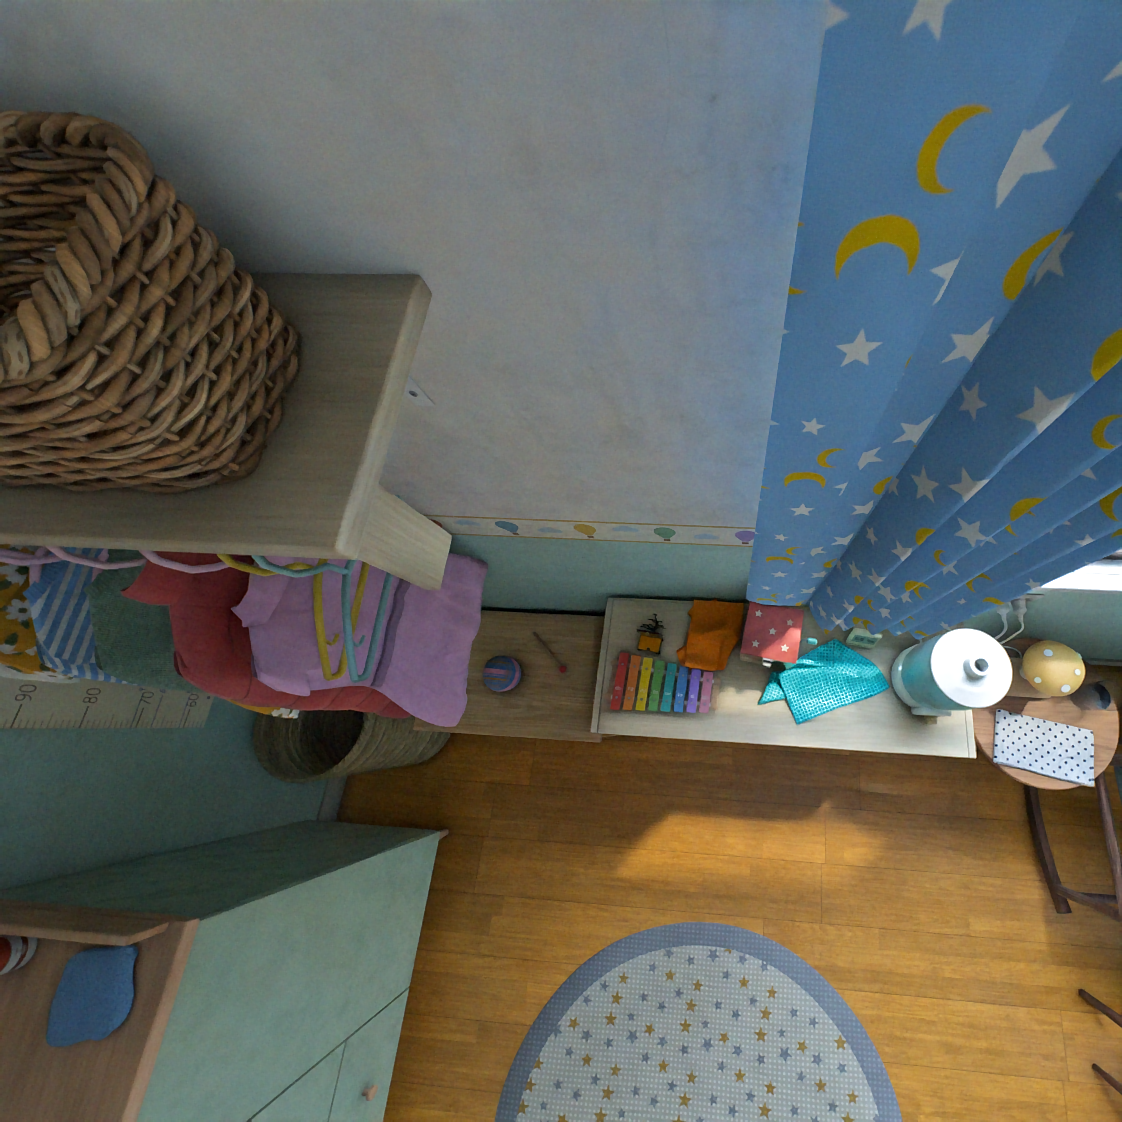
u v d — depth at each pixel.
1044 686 1.045
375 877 1.254
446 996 1.522
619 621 1.166
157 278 0.237
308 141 0.269
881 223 0.174
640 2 0.209
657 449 0.551
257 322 0.294
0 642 0.526
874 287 0.199
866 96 0.142
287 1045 1.016
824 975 1.495
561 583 1.141
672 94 0.238
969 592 0.493
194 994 0.829
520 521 0.784
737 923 1.545
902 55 0.132
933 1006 1.460
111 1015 0.748
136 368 0.234
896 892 1.551
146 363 0.238
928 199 0.166
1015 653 1.202
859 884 1.562
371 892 1.242
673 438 0.528
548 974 1.527
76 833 1.015
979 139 0.148
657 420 0.498
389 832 1.475
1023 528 0.352
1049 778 1.117
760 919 1.545
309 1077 1.077
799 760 1.678
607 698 1.093
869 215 0.172
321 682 0.582
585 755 1.714
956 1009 1.456
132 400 0.237
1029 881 1.544
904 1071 1.418
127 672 0.531
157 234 0.237
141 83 0.247
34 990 0.781
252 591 0.492
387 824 1.676
